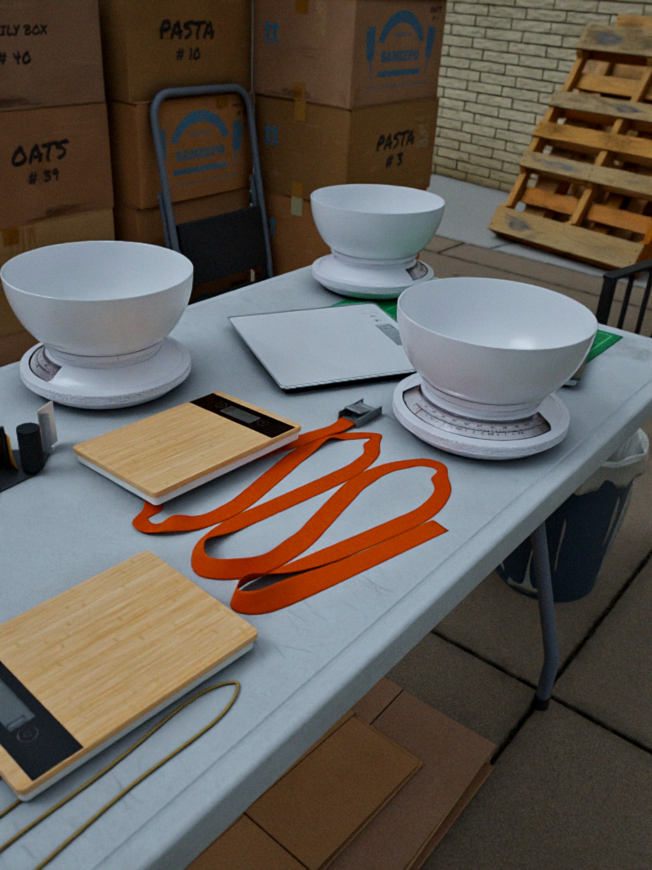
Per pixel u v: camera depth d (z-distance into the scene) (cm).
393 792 136.2
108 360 107.4
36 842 55.6
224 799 59.9
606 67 467.4
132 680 65.8
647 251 410.5
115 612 72.6
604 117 442.8
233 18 253.9
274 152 273.7
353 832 129.5
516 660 176.0
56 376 108.1
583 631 185.0
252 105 267.6
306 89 256.2
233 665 70.7
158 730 64.3
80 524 87.3
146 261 120.6
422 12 260.6
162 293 103.1
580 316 106.6
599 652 179.4
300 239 280.4
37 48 214.4
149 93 240.0
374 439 106.5
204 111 256.8
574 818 143.1
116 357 107.6
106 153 242.6
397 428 109.6
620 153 432.9
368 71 249.8
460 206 530.7
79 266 120.0
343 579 81.4
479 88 563.8
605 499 177.1
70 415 108.1
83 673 66.2
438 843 137.7
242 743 63.8
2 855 54.7
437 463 102.0
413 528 89.7
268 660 71.5
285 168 273.1
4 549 82.9
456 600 84.7
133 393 107.4
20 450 93.2
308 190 270.3
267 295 151.9
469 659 175.5
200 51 248.7
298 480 97.1
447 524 90.8
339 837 127.5
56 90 222.8
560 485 100.0
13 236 228.2
